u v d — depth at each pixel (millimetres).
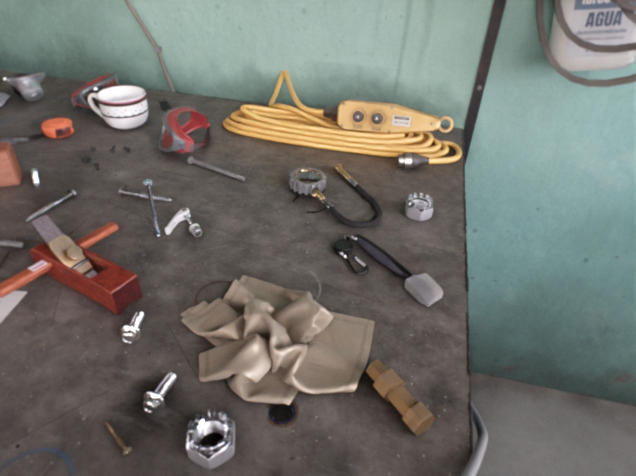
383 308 663
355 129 1061
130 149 1025
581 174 1230
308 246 774
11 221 801
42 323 617
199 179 942
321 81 1255
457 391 555
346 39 1178
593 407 1644
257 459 479
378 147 1045
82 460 472
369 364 582
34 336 599
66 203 853
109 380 550
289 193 910
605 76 1087
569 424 1587
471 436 507
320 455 485
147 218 823
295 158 1033
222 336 597
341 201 894
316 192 882
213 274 709
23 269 702
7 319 621
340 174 966
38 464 467
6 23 1384
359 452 489
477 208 1359
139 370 562
